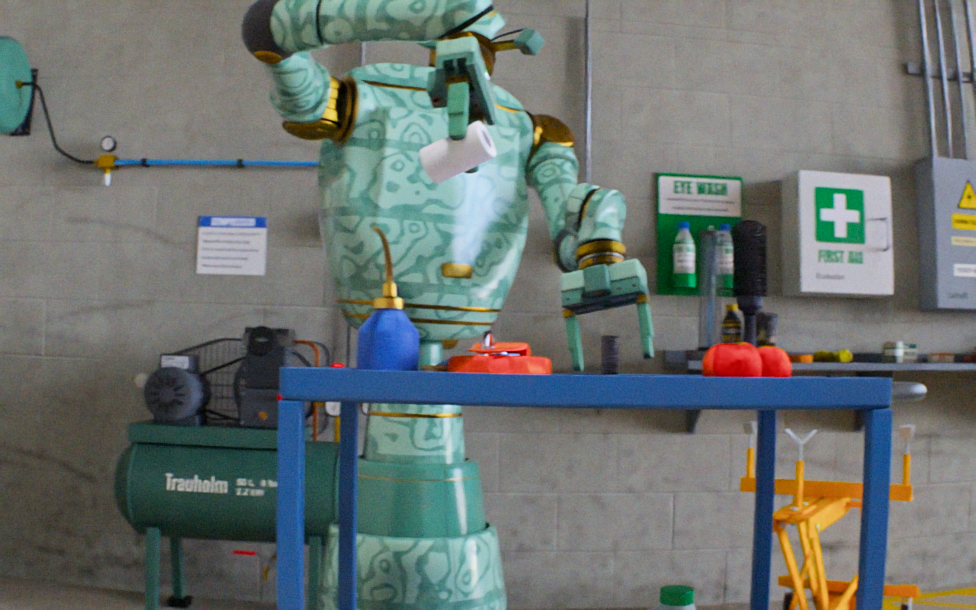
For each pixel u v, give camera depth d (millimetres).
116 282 2877
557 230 1517
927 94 3077
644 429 2951
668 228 3000
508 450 2918
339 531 1255
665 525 2931
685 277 2905
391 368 1051
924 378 3030
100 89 2923
